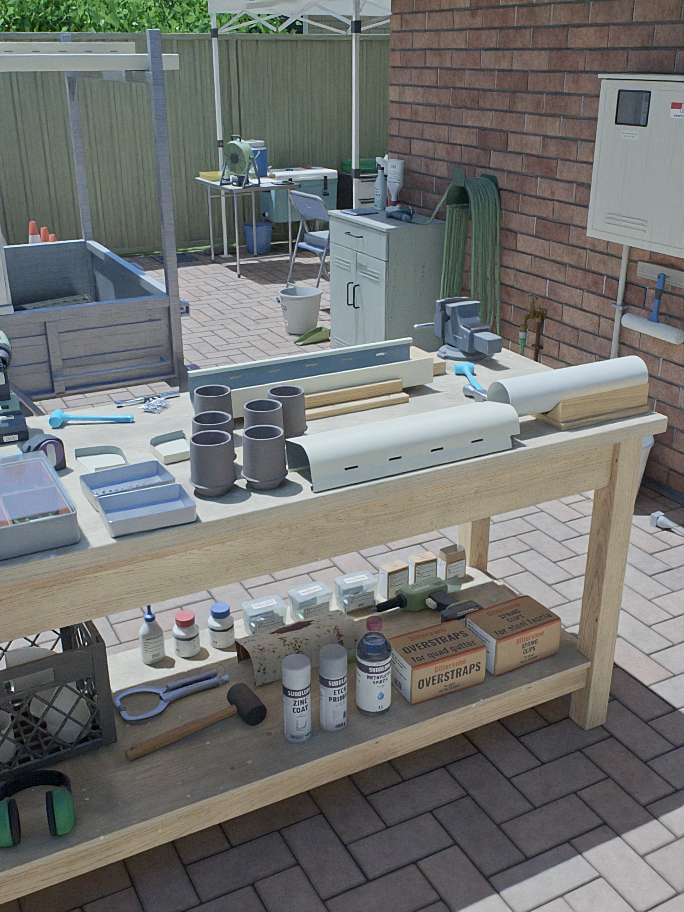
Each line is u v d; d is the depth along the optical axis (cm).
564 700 265.3
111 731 213.2
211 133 833.2
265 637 242.0
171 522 170.2
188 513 170.9
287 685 210.9
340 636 244.9
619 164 355.4
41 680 221.8
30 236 738.8
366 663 218.5
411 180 509.9
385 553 343.0
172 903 202.4
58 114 769.8
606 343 400.6
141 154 809.8
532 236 431.4
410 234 477.1
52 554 161.5
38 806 198.4
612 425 216.5
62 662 200.7
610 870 210.3
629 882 207.2
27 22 799.7
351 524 193.7
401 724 222.3
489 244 448.2
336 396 224.5
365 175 864.8
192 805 199.1
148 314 349.8
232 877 208.8
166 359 359.4
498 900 202.9
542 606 249.0
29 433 212.5
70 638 236.3
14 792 201.0
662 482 387.2
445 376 249.2
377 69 884.5
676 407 373.8
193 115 820.4
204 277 760.6
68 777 200.5
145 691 232.5
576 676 246.2
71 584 168.9
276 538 186.2
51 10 854.4
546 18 395.9
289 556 189.3
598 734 252.0
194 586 181.2
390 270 479.1
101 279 444.7
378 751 221.3
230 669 242.2
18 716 200.1
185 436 208.6
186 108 815.3
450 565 279.7
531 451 204.7
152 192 827.4
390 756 223.8
